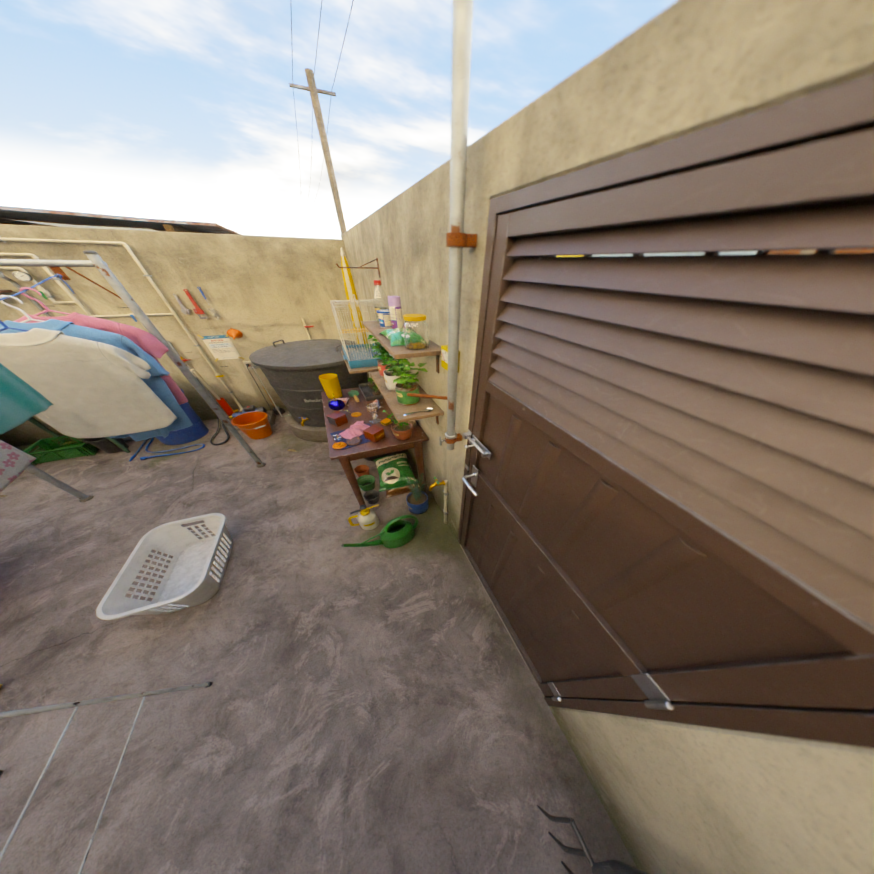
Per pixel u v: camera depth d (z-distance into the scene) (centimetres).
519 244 53.0
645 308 36.1
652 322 35.0
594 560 60.5
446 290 83.7
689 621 43.6
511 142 45.3
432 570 159.5
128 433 133.7
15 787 92.0
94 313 214.7
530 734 104.4
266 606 141.4
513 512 90.4
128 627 132.4
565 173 38.8
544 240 47.6
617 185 33.7
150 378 131.1
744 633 36.6
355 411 189.1
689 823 54.8
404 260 110.4
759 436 28.6
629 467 44.0
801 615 29.4
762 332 26.8
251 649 125.7
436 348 98.5
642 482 42.1
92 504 197.8
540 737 103.8
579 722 88.4
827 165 20.3
